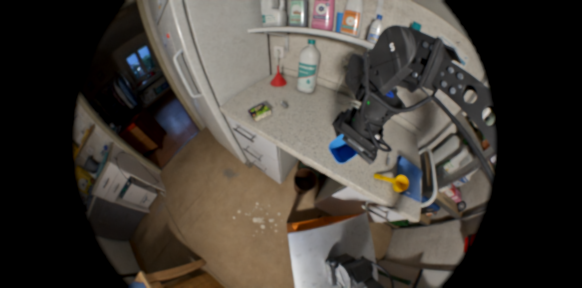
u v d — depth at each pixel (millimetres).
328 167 391
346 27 300
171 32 245
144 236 596
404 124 507
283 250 821
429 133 408
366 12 267
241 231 914
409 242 492
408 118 479
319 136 470
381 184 340
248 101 614
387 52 78
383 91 107
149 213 814
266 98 626
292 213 1036
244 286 567
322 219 825
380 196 315
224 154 1419
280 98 624
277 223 978
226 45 440
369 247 299
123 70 1088
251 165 1295
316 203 883
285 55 701
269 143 569
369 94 122
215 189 1150
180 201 1012
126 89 904
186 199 1039
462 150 179
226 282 566
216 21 315
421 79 56
